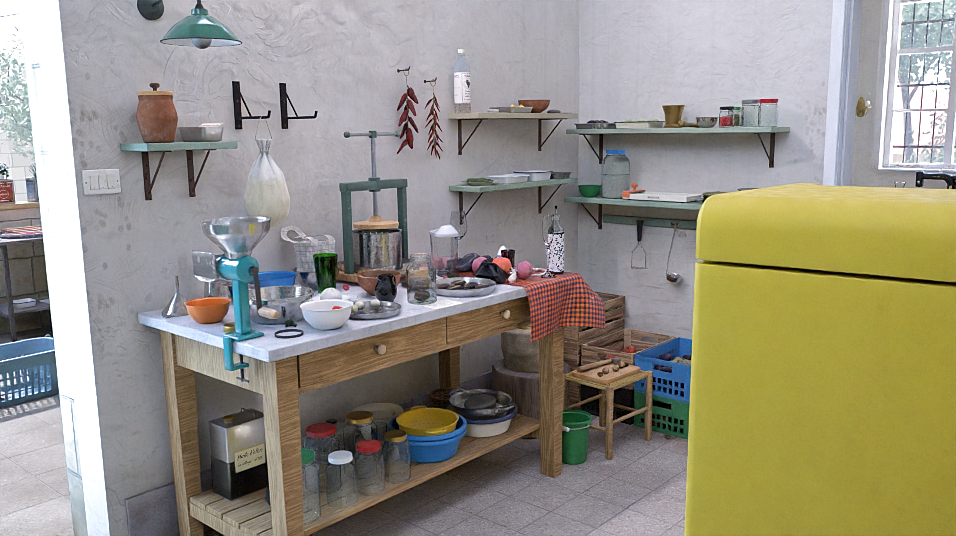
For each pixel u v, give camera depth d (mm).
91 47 2552
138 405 2788
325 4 3197
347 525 3053
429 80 3661
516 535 2961
